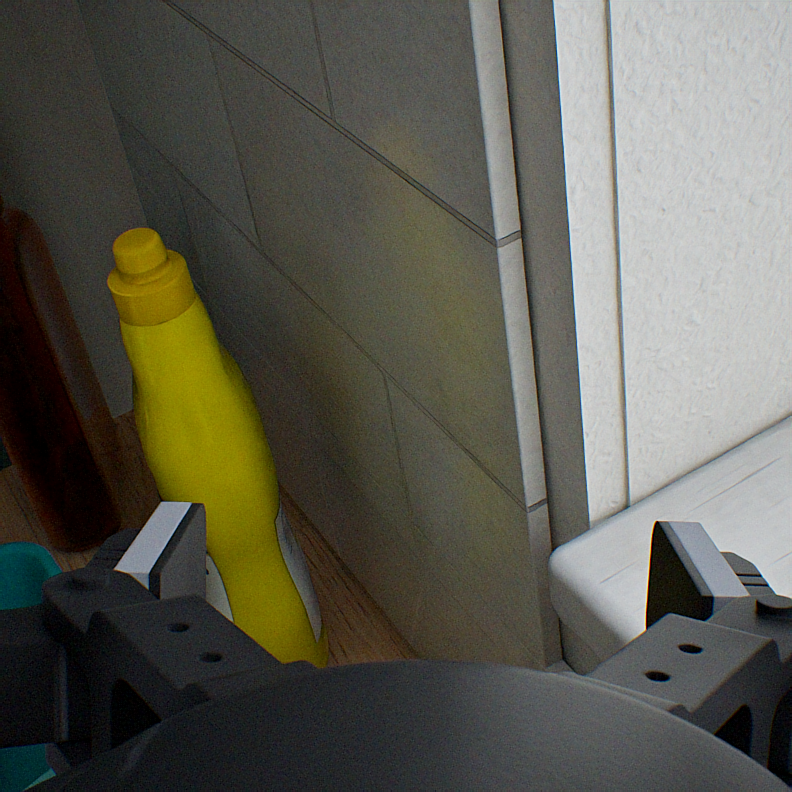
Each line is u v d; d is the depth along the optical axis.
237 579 0.538
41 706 0.162
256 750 0.075
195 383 0.484
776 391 0.394
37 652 0.160
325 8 0.366
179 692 0.125
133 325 0.480
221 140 0.514
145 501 0.709
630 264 0.331
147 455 0.505
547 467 0.392
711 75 0.312
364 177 0.396
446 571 0.500
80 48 0.710
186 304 0.480
